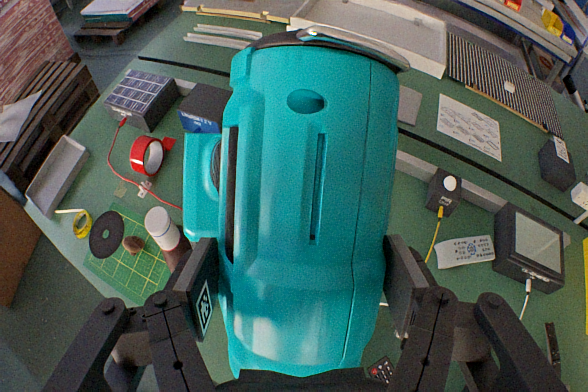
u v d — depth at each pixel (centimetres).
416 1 223.8
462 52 95.6
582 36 139.7
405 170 69.9
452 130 78.0
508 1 146.4
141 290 56.9
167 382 5.0
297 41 8.1
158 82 78.2
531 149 76.0
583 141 79.9
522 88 88.2
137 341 7.5
